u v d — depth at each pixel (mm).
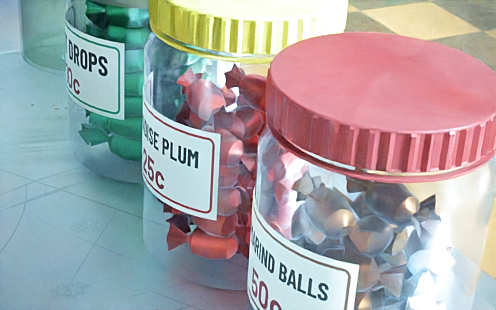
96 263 643
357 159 450
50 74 880
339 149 451
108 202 706
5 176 729
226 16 543
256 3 562
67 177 732
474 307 623
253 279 523
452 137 444
